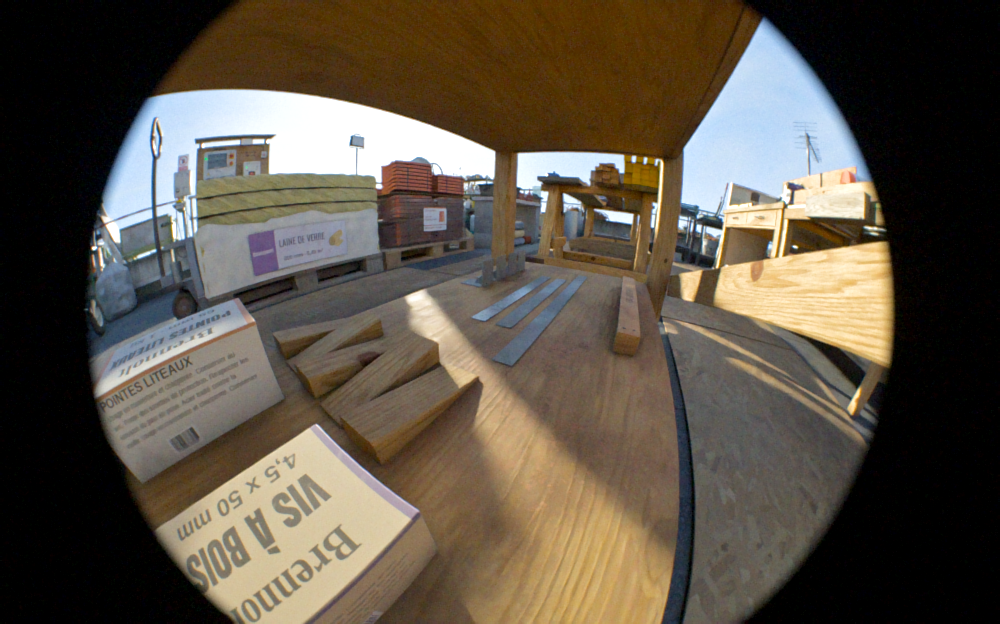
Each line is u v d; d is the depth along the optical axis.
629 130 0.455
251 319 0.180
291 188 1.027
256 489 0.069
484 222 2.806
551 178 1.230
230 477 0.109
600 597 0.074
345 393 0.232
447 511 0.138
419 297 0.551
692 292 0.438
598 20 0.137
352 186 1.357
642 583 0.075
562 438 0.204
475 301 0.536
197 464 0.100
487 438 0.205
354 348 0.306
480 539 0.119
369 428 0.172
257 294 1.062
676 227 0.630
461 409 0.239
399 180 1.670
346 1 0.094
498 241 0.971
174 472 0.077
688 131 0.353
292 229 1.077
